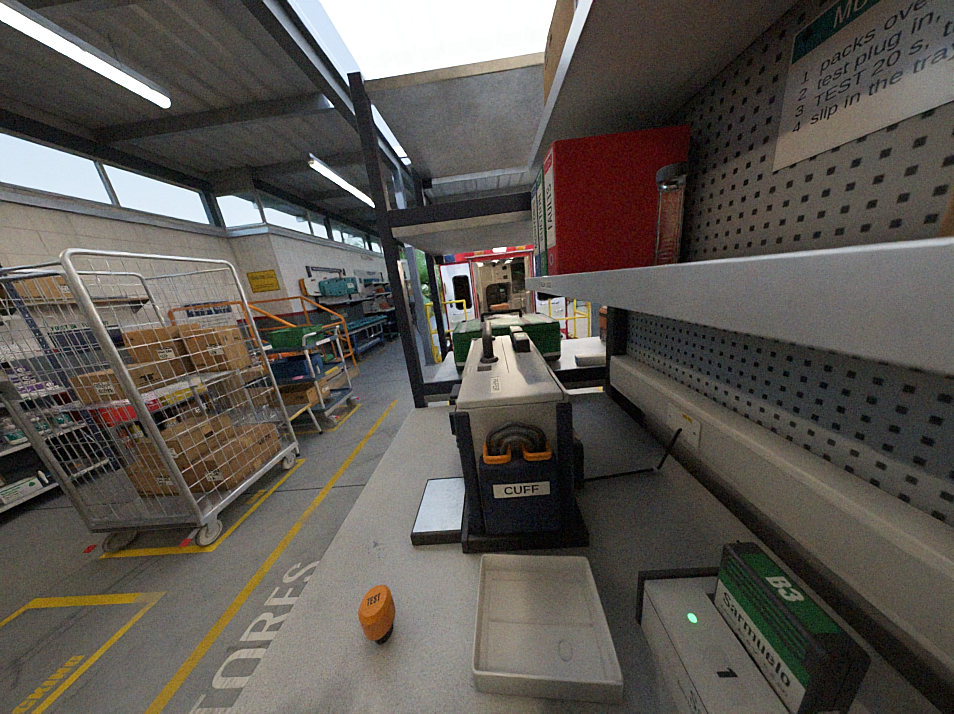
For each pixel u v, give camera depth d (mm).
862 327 74
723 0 277
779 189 325
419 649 286
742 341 395
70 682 918
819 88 277
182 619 1070
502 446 315
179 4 1688
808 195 297
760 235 353
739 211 379
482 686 247
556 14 410
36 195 2220
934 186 214
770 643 191
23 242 2134
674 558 345
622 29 298
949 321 60
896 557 226
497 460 312
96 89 2188
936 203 214
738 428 377
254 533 1440
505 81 679
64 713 846
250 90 2377
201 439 1538
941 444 224
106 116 2482
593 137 409
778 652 186
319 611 332
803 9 285
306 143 3264
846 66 255
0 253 2028
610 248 454
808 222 300
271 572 1218
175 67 2076
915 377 234
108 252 1107
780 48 309
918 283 63
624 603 305
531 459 309
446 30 2032
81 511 1342
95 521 1358
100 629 1069
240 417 3022
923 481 236
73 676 933
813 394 312
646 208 438
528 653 271
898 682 230
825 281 81
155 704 842
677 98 437
